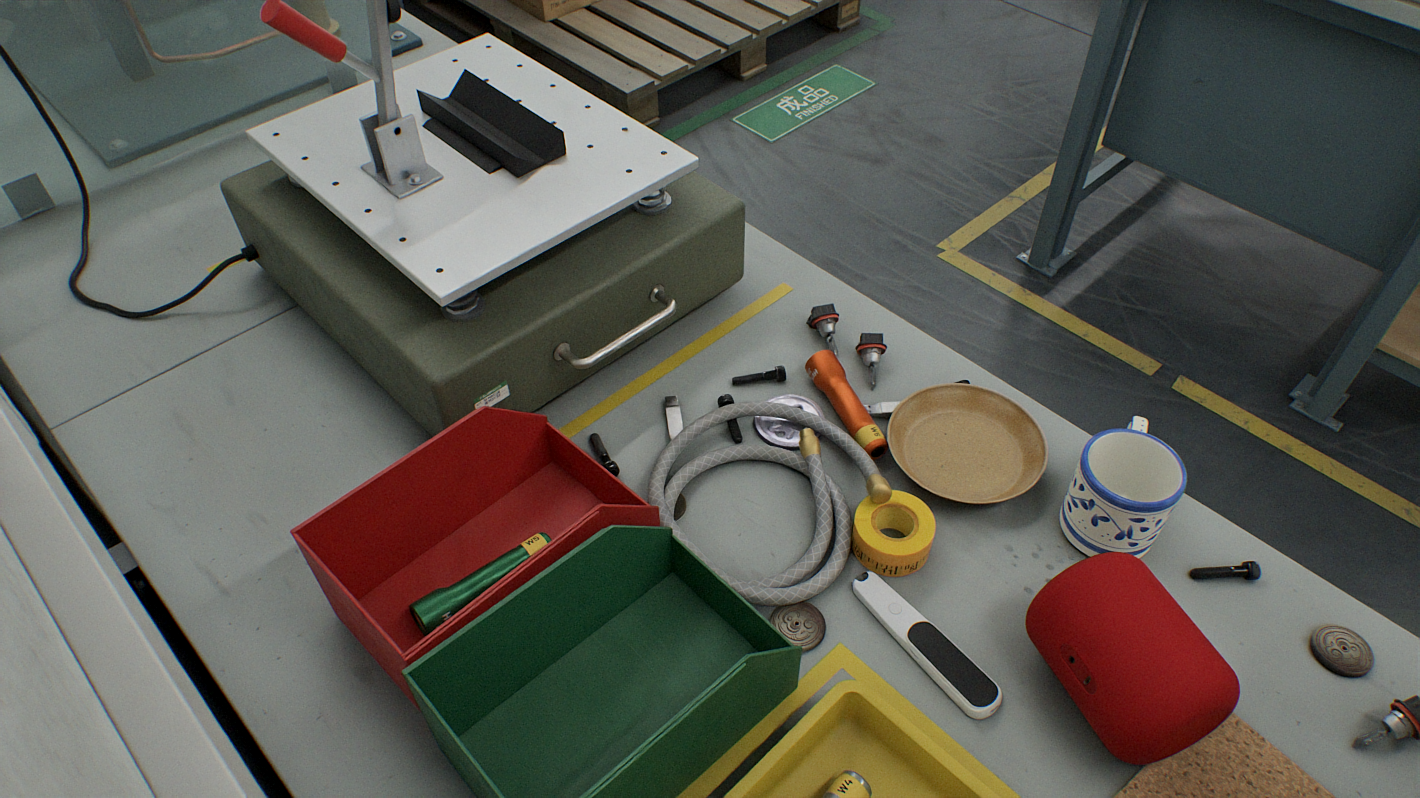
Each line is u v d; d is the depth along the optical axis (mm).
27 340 1057
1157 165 2119
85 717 345
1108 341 2199
